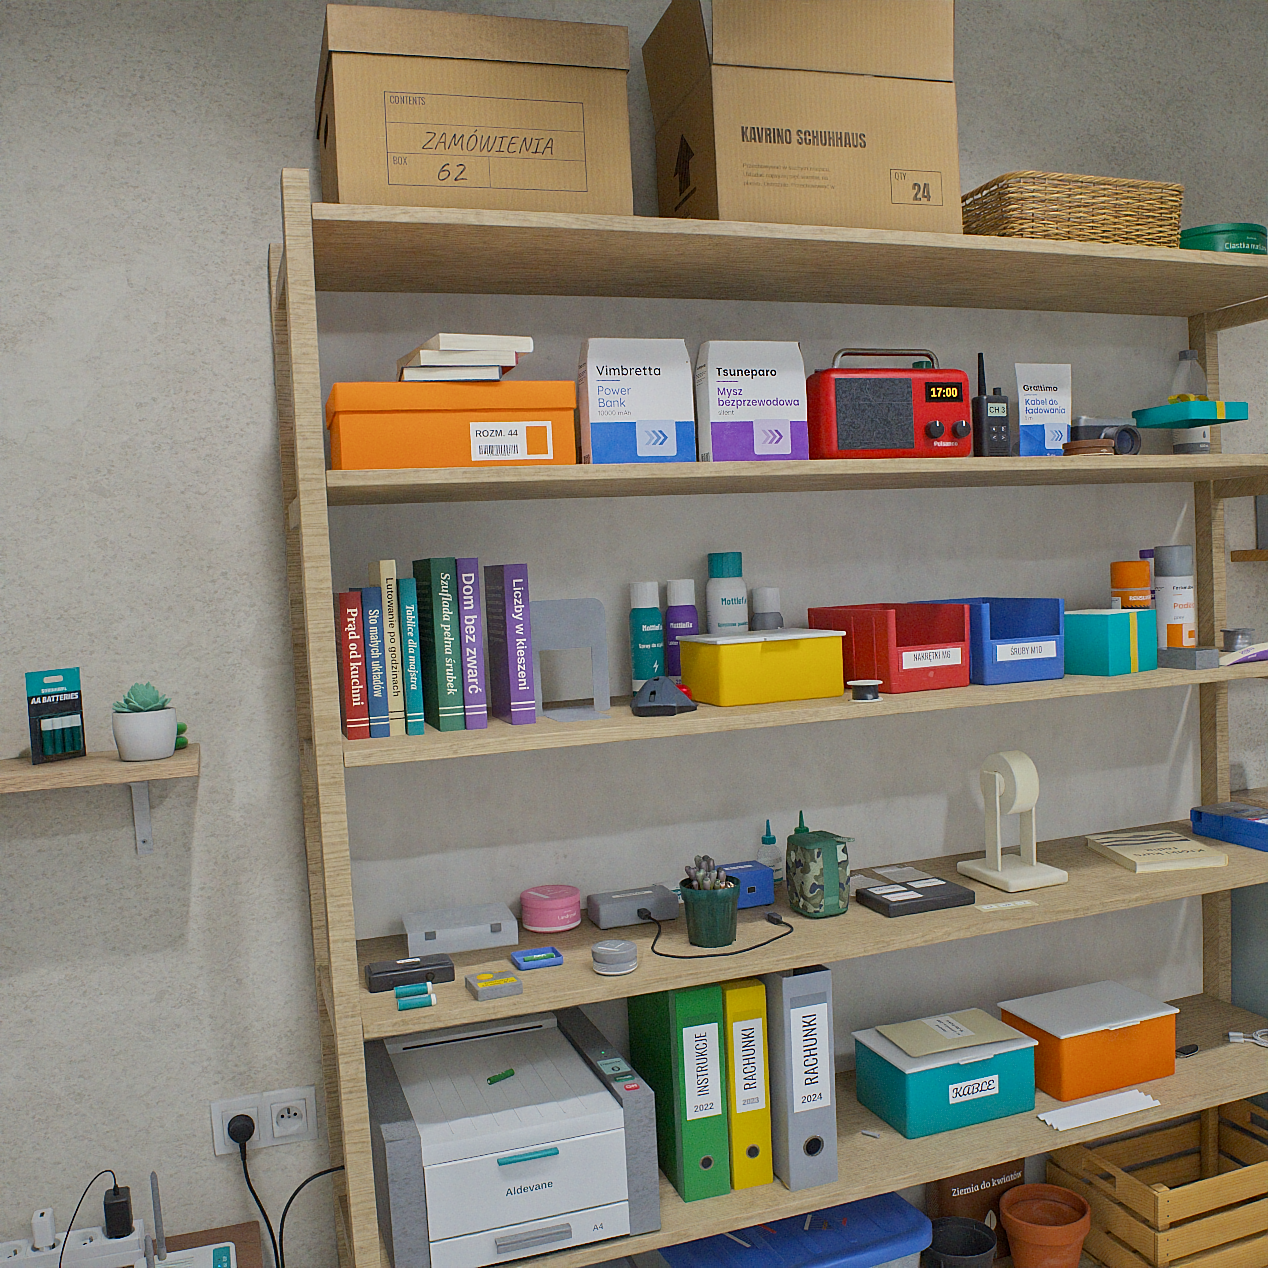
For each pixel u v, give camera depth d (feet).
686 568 6.626
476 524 6.244
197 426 5.803
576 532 6.418
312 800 5.890
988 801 6.570
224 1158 5.959
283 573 5.959
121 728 5.257
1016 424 7.284
